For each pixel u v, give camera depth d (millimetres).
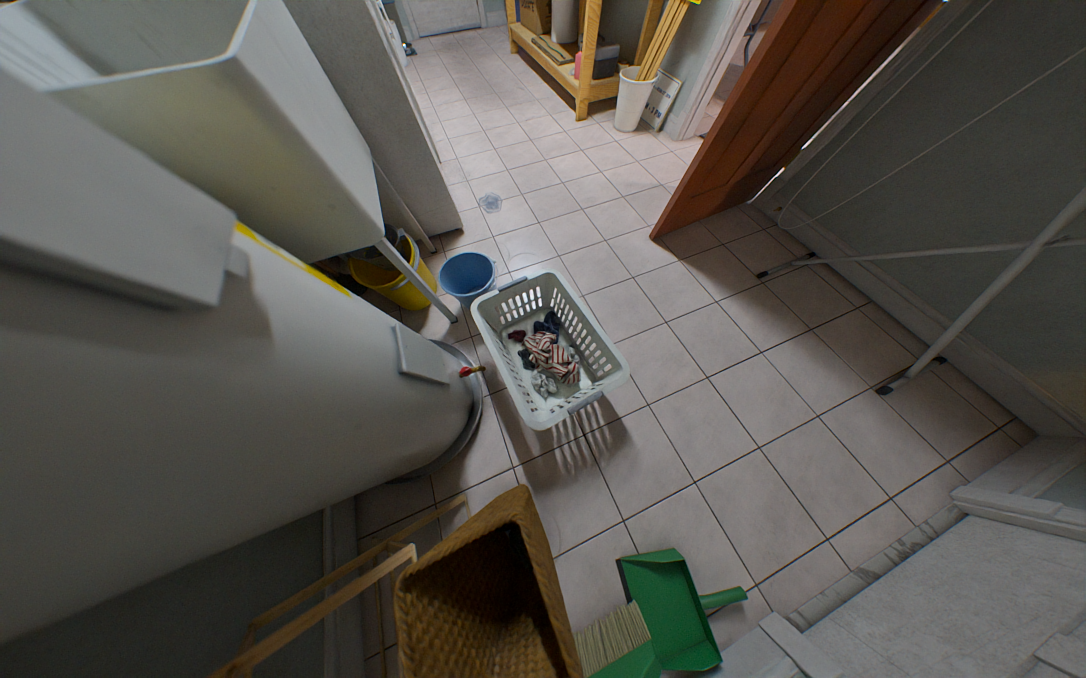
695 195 1071
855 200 1021
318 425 295
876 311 1053
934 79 771
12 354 123
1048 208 690
